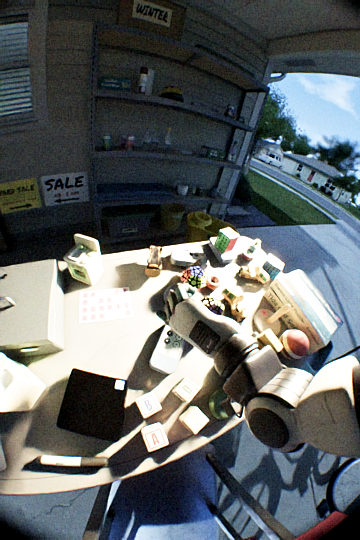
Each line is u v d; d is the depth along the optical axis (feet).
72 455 0.515
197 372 1.082
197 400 0.926
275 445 0.259
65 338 1.065
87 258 1.319
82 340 1.093
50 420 0.627
